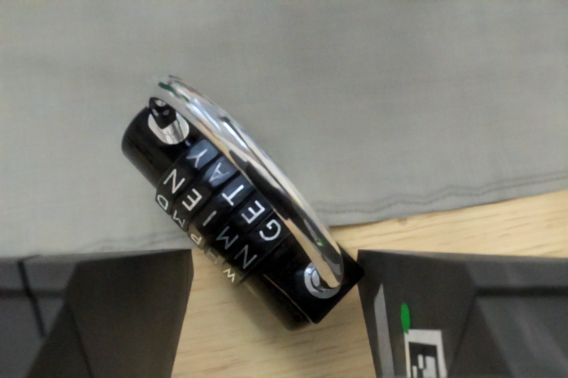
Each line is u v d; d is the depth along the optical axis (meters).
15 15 0.190
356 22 0.208
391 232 0.186
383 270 0.119
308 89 0.196
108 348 0.078
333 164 0.186
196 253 0.175
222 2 0.203
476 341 0.065
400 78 0.203
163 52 0.193
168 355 0.121
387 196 0.189
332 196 0.181
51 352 0.059
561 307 0.064
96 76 0.187
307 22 0.205
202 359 0.166
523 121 0.205
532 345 0.058
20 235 0.168
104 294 0.076
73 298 0.064
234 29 0.200
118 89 0.187
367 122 0.196
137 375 0.094
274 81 0.194
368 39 0.207
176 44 0.195
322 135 0.189
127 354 0.088
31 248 0.168
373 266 0.131
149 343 0.103
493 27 0.216
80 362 0.067
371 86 0.201
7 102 0.180
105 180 0.177
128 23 0.195
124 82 0.188
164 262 0.116
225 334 0.169
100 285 0.074
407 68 0.205
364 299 0.144
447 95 0.204
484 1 0.219
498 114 0.205
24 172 0.174
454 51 0.210
